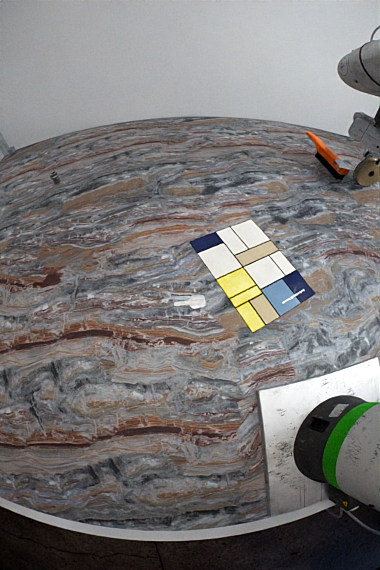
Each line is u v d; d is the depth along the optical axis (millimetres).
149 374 303
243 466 234
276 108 690
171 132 650
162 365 310
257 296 361
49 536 493
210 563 481
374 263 399
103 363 308
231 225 434
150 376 302
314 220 450
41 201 487
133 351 319
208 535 171
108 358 312
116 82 546
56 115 613
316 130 750
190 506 201
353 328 331
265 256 399
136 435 258
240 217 446
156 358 314
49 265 390
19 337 320
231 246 409
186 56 478
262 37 386
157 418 272
